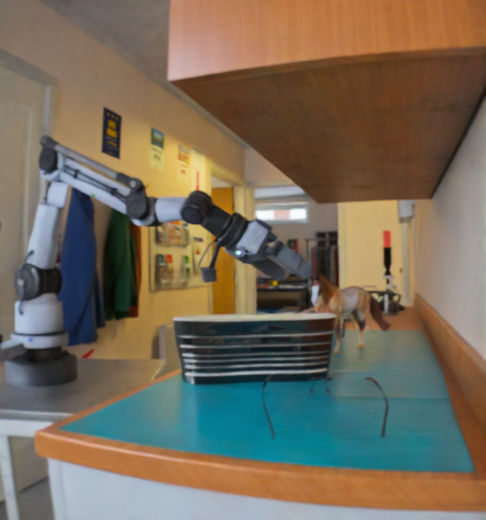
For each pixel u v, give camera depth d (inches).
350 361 30.95
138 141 122.15
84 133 99.33
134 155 120.23
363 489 13.06
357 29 14.12
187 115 152.43
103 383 35.71
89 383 35.54
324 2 14.46
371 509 13.42
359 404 20.88
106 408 20.52
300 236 357.05
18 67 77.70
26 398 30.23
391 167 30.95
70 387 34.01
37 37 82.75
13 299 78.81
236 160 200.66
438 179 34.88
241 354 25.50
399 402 20.79
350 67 15.13
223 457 15.11
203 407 21.01
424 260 57.91
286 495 13.78
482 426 15.99
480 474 12.46
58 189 36.62
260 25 15.14
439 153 26.74
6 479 44.30
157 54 117.66
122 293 103.34
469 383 19.50
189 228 152.13
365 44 14.04
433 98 17.73
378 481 12.94
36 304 34.93
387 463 13.97
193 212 30.64
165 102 137.09
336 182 36.64
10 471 44.35
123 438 16.67
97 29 100.38
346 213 197.40
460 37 13.10
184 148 150.07
